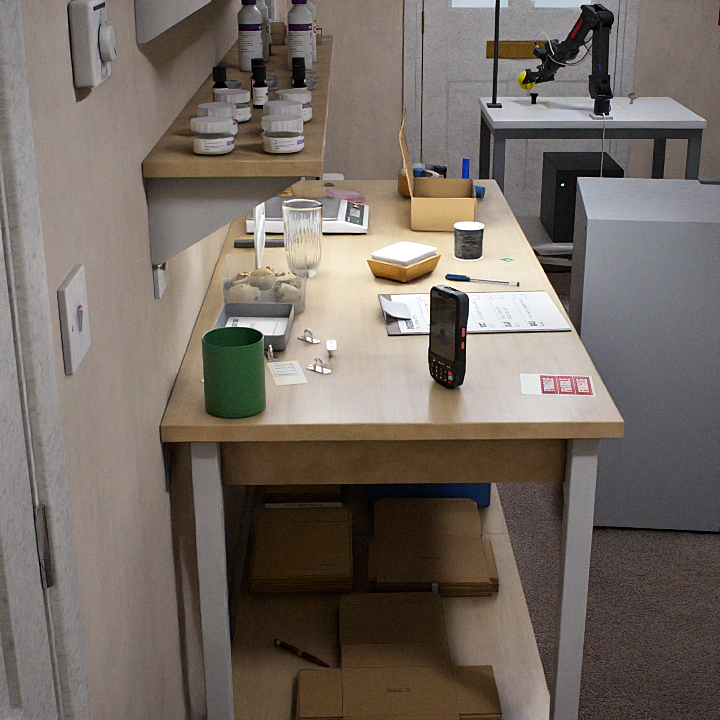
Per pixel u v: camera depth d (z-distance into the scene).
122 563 1.436
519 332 2.080
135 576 1.522
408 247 2.438
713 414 3.061
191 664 2.050
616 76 5.688
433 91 5.701
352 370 1.917
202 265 2.255
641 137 4.777
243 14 2.368
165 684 1.759
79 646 1.139
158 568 1.706
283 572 2.461
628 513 3.187
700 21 5.601
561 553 1.857
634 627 2.788
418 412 1.760
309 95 1.840
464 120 5.755
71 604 1.111
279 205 2.782
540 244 5.015
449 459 1.814
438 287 1.819
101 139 1.330
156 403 1.702
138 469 1.551
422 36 5.656
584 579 1.844
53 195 1.111
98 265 1.311
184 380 1.879
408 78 5.662
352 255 2.534
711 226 2.890
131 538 1.497
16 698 1.000
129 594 1.479
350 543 2.576
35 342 1.001
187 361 1.956
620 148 5.796
